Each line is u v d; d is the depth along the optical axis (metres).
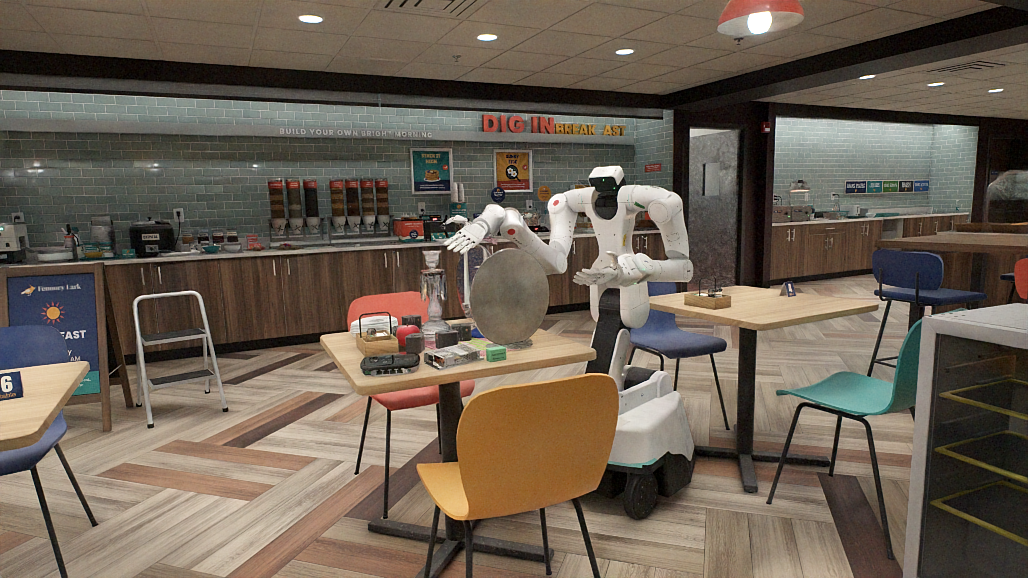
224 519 2.398
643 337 3.334
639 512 2.259
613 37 4.460
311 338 5.539
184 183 5.531
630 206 2.293
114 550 2.198
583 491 1.509
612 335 2.418
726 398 3.676
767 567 1.986
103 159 5.238
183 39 4.187
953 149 10.172
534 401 1.339
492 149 6.839
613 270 1.962
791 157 8.979
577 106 6.522
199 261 5.007
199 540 2.249
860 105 8.199
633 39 4.539
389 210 6.402
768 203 7.881
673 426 2.416
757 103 7.741
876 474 2.059
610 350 2.403
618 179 2.305
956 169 10.159
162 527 2.350
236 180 5.719
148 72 4.722
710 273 8.362
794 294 2.809
